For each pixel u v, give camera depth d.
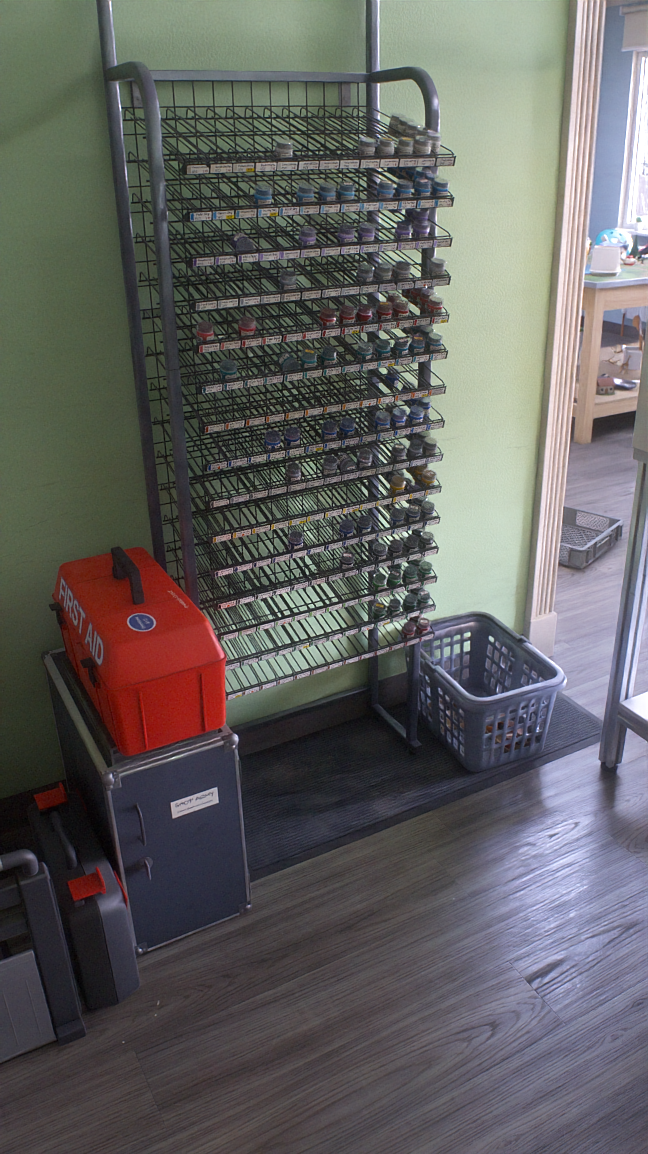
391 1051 1.674
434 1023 1.727
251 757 2.511
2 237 1.749
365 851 2.169
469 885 2.058
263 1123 1.548
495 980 1.816
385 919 1.973
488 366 2.445
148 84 1.535
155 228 1.631
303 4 1.853
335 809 2.303
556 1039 1.685
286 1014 1.754
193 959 1.882
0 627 2.052
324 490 2.111
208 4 1.765
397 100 2.035
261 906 2.015
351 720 2.666
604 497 4.286
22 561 2.019
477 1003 1.766
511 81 2.154
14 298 1.803
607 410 5.049
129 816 1.737
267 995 1.796
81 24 1.671
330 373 1.812
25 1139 1.522
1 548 1.984
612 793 2.337
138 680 1.611
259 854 2.160
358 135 1.991
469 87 2.108
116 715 1.623
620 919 1.950
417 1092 1.596
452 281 2.289
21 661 2.108
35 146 1.716
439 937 1.922
